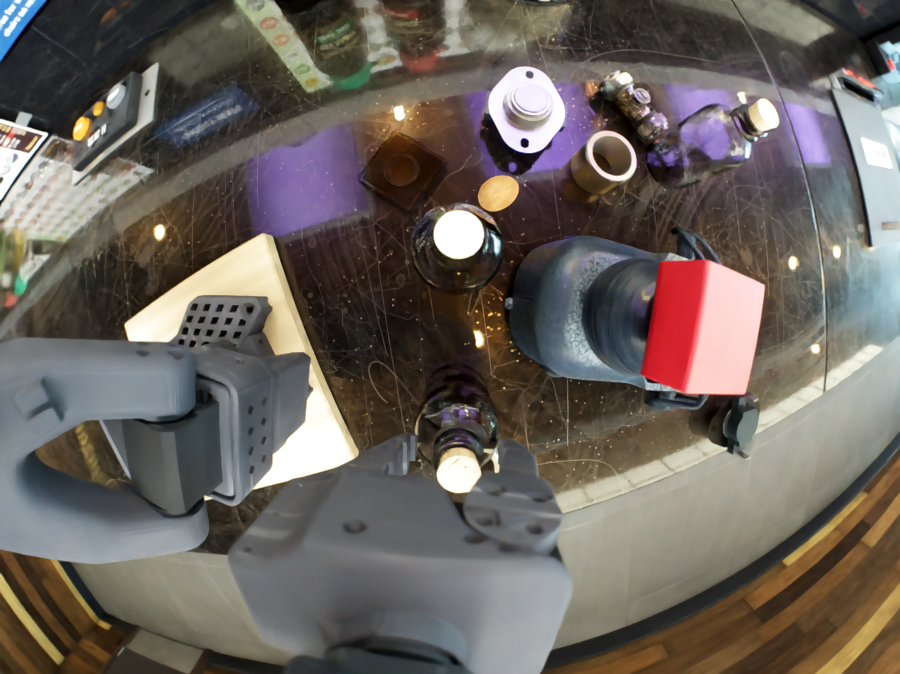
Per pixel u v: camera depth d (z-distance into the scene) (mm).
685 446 231
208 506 223
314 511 57
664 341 92
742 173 203
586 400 221
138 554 62
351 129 191
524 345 186
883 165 198
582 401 221
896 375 1100
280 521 59
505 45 186
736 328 83
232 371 99
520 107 163
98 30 104
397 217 201
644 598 1136
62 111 152
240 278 188
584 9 182
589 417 223
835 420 1081
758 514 1114
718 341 82
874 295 226
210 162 188
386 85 188
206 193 191
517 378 217
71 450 211
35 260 180
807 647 552
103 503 60
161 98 174
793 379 230
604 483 231
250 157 189
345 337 209
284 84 183
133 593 1077
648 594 1133
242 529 226
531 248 206
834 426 1086
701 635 940
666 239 209
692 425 229
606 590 1109
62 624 660
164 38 162
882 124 190
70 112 164
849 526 947
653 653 962
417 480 73
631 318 116
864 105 186
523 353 215
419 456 222
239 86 180
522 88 161
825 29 173
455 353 213
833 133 198
